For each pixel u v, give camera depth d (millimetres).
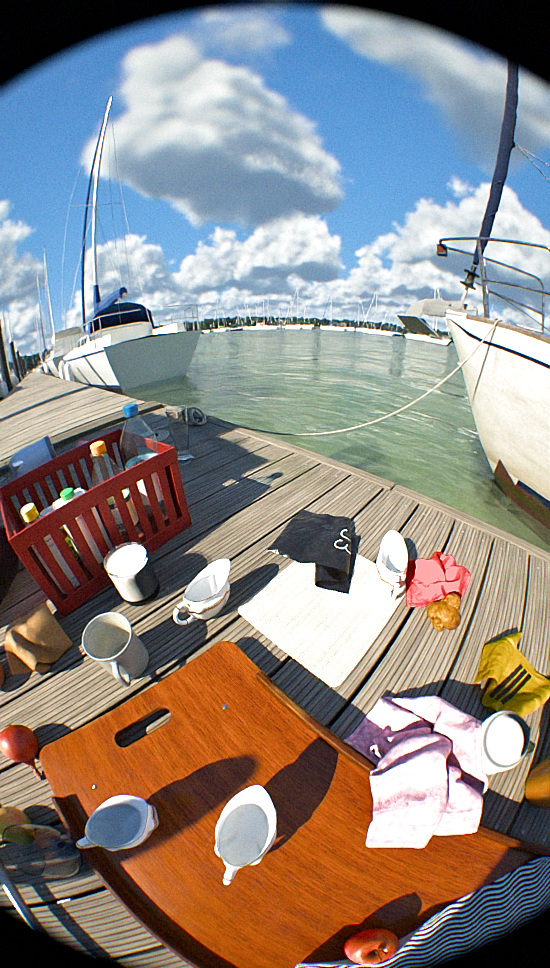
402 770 206
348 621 476
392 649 423
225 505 794
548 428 1178
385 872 103
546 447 1245
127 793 195
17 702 276
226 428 1329
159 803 193
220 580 515
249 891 95
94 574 508
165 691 337
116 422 1515
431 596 495
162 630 463
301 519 713
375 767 227
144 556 498
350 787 221
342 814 189
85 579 490
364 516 739
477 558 581
